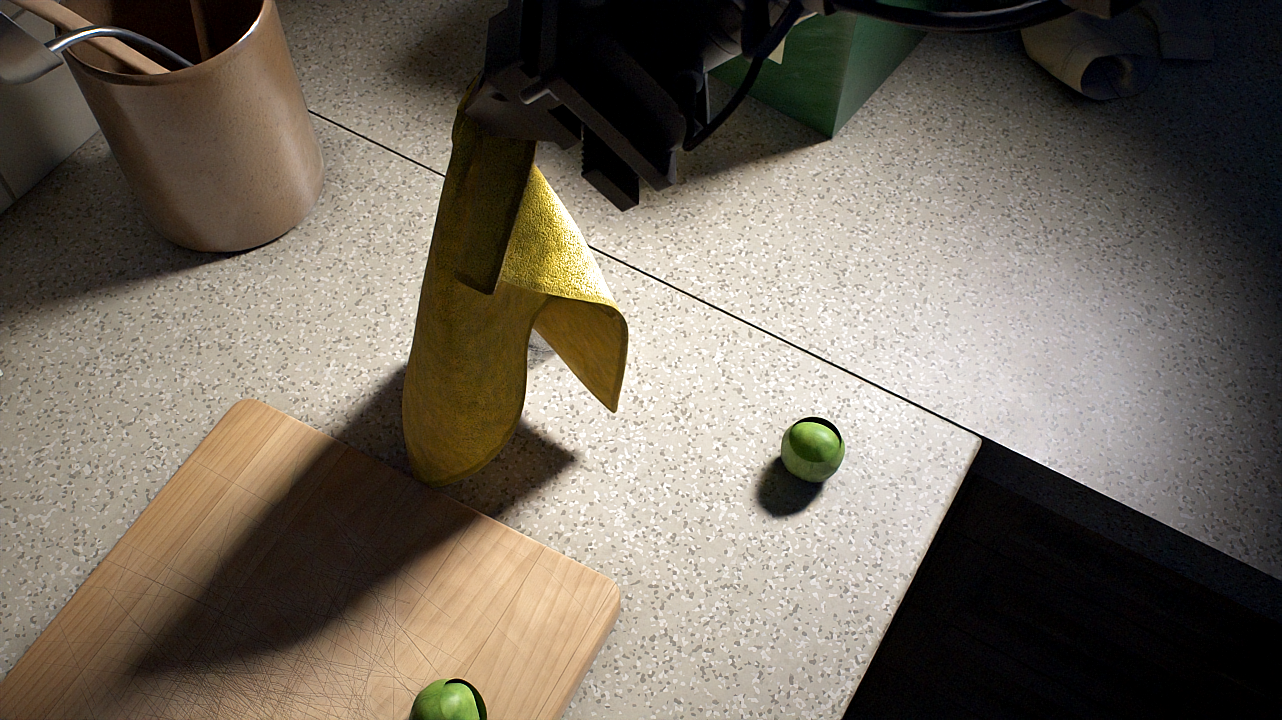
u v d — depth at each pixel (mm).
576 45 394
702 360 713
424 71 845
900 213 777
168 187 699
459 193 489
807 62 776
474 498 661
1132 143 814
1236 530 655
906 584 637
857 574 639
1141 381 708
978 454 703
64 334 718
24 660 585
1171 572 757
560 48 393
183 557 616
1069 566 811
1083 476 673
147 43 642
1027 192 789
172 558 616
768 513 658
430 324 547
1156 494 667
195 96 643
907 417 693
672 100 411
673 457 677
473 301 539
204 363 708
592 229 767
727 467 674
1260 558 646
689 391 701
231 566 614
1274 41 872
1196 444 685
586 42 392
